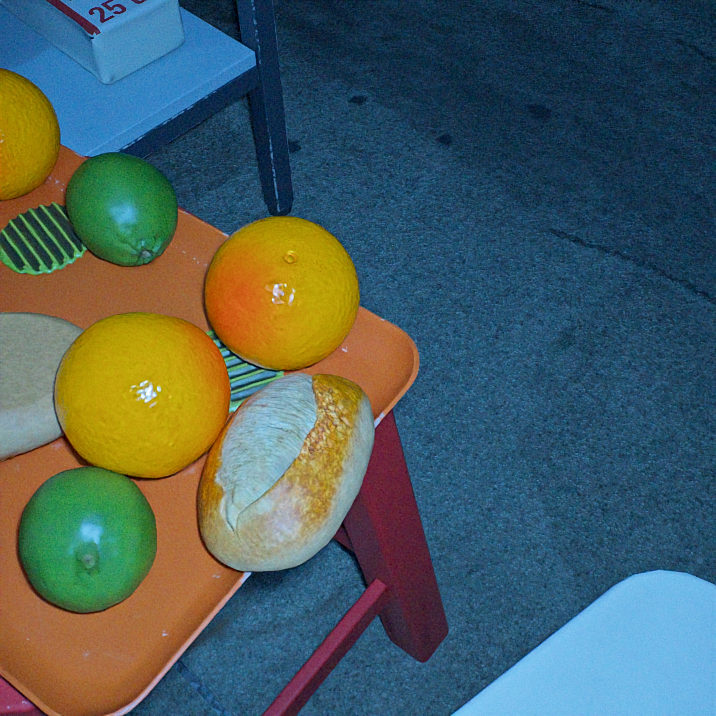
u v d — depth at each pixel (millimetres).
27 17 1079
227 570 475
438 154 1328
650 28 1486
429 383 1100
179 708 889
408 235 1239
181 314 576
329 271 498
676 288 1174
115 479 448
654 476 1021
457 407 1079
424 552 775
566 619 930
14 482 511
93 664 451
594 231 1234
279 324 490
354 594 951
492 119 1369
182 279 593
